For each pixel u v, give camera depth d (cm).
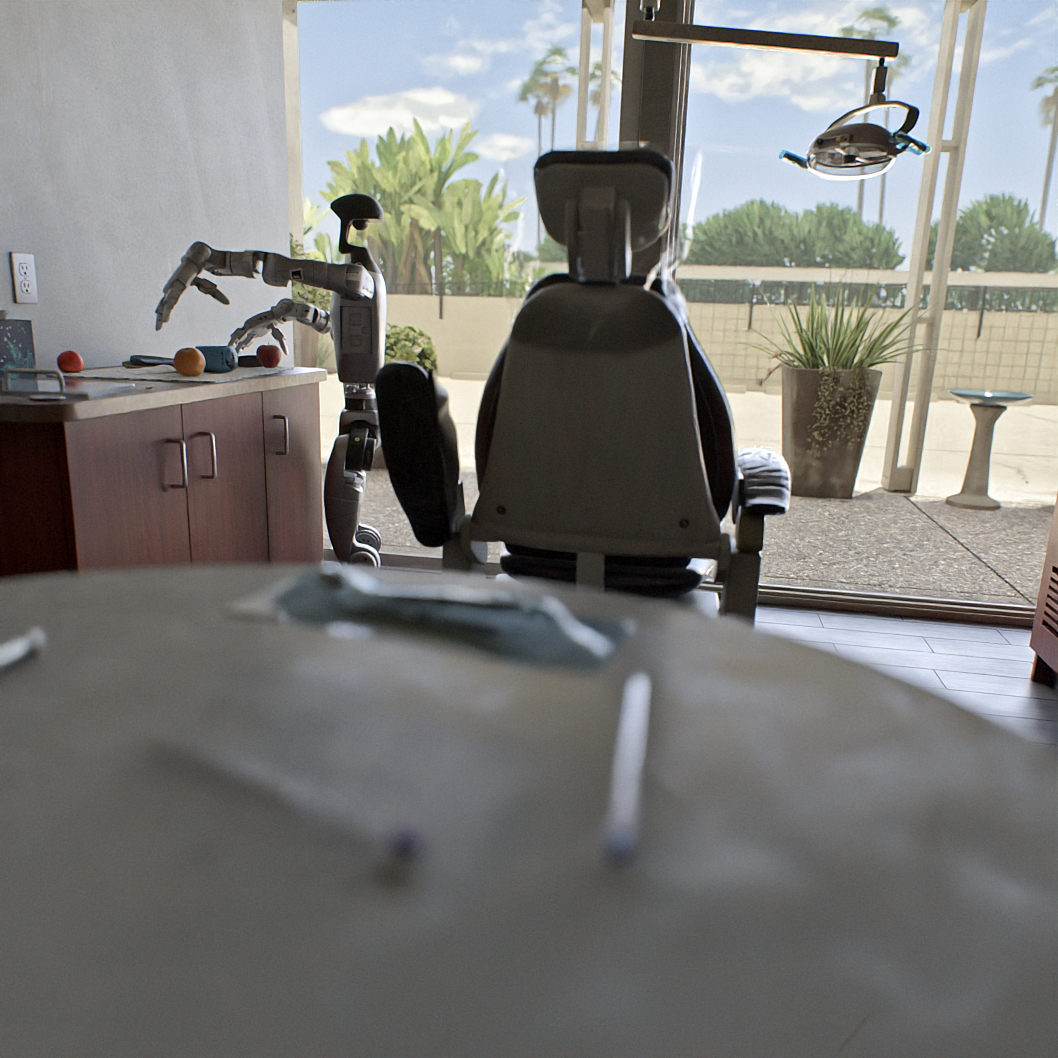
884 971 26.1
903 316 492.2
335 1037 23.1
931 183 510.6
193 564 193.1
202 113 269.0
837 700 45.0
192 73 262.3
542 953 26.4
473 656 49.2
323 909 28.0
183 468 180.9
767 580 357.9
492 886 29.4
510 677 46.5
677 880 30.1
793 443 525.8
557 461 145.6
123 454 166.2
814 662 49.9
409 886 29.3
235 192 291.4
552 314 134.8
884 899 29.4
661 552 151.3
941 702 45.1
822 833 33.1
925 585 358.2
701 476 144.7
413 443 145.0
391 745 38.7
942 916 28.7
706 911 28.6
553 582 171.1
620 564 163.7
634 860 31.1
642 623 55.4
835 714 43.3
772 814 34.3
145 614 54.1
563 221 133.0
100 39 222.1
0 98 192.4
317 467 254.3
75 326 221.1
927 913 28.8
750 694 45.4
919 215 529.2
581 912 28.3
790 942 27.2
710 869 30.7
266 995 24.5
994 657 281.8
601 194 125.2
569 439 143.2
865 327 519.8
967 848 32.5
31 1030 23.0
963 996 25.3
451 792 35.0
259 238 309.5
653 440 141.0
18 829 31.8
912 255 539.0
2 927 26.8
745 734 40.9
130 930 26.8
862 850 32.2
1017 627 311.2
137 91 237.9
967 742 40.9
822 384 510.4
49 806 33.3
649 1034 23.6
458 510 163.1
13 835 31.4
